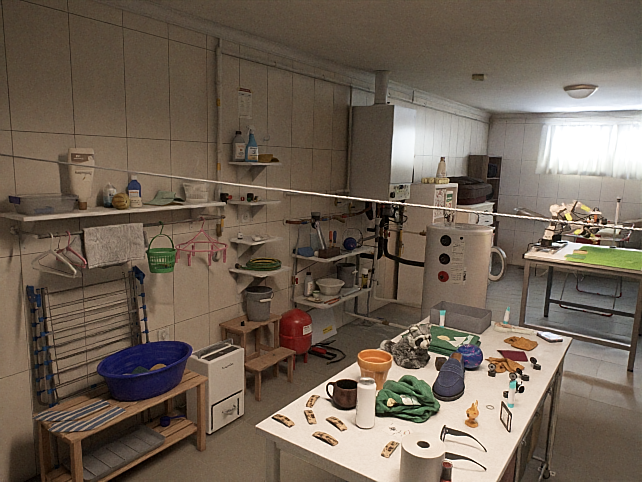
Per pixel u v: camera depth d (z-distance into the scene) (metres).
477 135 7.925
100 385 2.828
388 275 5.811
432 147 6.450
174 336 3.238
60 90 2.447
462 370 1.980
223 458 2.776
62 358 2.621
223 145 3.394
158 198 2.926
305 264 4.377
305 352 3.982
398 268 5.998
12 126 2.287
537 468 2.772
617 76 4.548
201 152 3.241
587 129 7.474
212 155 3.322
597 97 5.946
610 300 6.337
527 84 5.149
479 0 2.553
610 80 4.767
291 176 4.060
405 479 1.370
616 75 4.501
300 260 4.306
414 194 5.605
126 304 2.907
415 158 6.049
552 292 6.651
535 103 6.697
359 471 1.439
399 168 4.638
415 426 1.693
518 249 8.341
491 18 2.861
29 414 2.512
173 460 2.745
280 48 3.712
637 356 4.472
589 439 3.083
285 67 3.769
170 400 2.978
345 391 1.773
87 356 2.739
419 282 5.700
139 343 2.894
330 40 3.506
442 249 4.286
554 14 2.750
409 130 4.720
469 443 1.600
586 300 6.303
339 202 4.530
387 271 5.776
